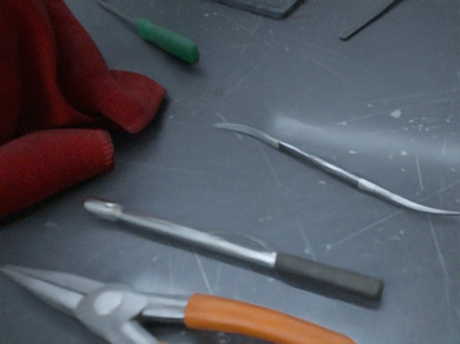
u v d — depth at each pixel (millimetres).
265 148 265
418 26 361
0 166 213
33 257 209
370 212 225
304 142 268
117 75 288
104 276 200
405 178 242
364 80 314
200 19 379
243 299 190
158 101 284
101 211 217
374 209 226
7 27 218
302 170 250
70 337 179
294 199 234
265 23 376
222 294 192
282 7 383
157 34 334
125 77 287
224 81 318
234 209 229
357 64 329
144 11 382
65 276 186
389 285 193
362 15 379
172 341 177
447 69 317
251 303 188
